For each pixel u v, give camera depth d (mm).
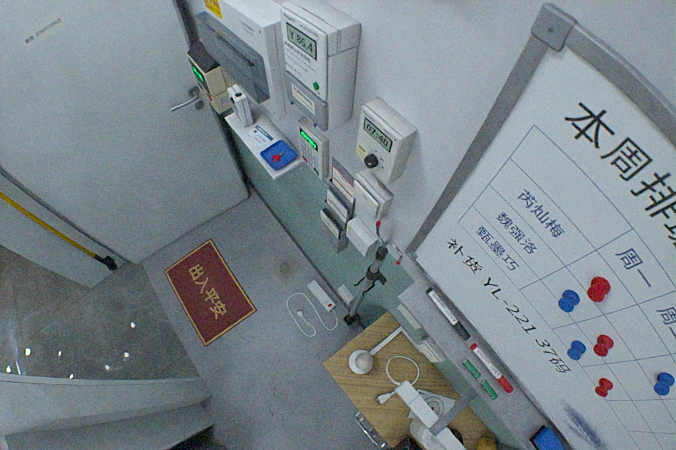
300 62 458
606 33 155
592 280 277
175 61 1042
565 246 297
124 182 1339
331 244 1037
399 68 380
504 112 273
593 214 245
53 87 780
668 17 106
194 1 871
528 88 238
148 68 991
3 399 384
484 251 436
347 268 1238
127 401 842
